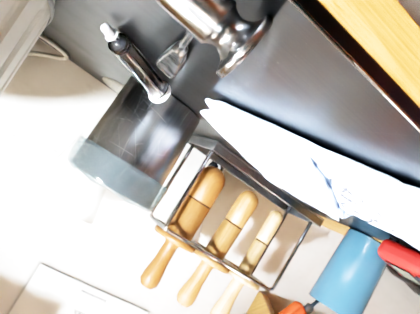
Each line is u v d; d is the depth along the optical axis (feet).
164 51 1.098
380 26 0.676
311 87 0.833
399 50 0.698
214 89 1.232
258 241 2.288
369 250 1.931
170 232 1.970
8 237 2.320
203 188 2.072
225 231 2.158
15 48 1.033
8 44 0.960
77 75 2.357
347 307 1.887
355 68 0.672
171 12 0.653
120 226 2.567
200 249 2.045
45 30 1.924
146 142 1.584
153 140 1.593
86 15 1.296
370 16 0.665
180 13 0.644
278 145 1.160
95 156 1.575
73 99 2.365
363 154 1.011
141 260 2.650
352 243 1.970
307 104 0.926
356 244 1.957
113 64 1.742
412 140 0.790
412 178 0.969
